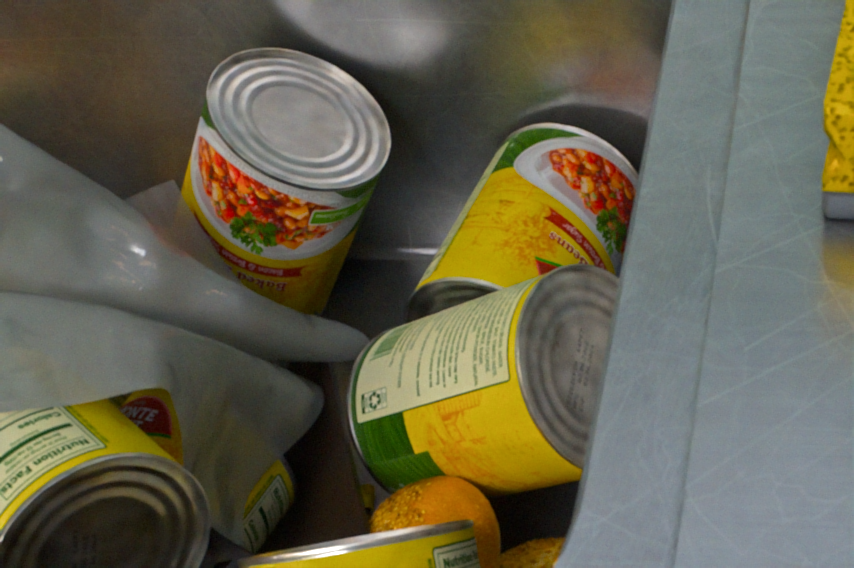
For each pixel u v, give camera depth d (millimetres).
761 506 309
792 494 310
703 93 399
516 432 475
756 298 349
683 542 305
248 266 589
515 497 572
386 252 670
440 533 423
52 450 409
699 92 400
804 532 304
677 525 308
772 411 325
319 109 577
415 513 490
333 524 520
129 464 419
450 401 490
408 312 571
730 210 369
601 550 305
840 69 344
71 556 423
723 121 391
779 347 338
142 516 435
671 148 386
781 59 407
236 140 548
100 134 641
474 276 541
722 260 358
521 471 494
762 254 358
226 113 553
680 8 426
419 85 597
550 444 471
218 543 495
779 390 329
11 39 607
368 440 528
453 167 629
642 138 600
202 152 561
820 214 365
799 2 424
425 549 418
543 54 578
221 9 581
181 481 438
